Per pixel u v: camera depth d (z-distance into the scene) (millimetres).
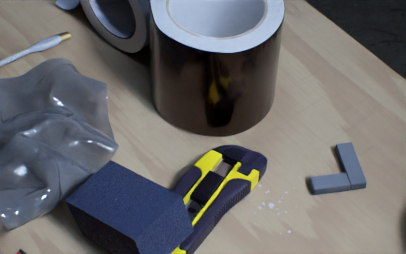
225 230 805
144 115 884
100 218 749
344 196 831
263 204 822
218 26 900
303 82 916
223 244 796
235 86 824
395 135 877
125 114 884
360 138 874
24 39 943
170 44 808
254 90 840
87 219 766
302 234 804
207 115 849
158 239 742
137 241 726
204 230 787
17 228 800
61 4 973
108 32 932
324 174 846
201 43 799
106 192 768
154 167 846
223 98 833
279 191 833
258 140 869
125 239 735
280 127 879
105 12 936
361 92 910
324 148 865
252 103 851
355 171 838
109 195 765
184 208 751
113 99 895
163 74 841
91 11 933
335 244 799
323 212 820
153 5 828
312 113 891
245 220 812
